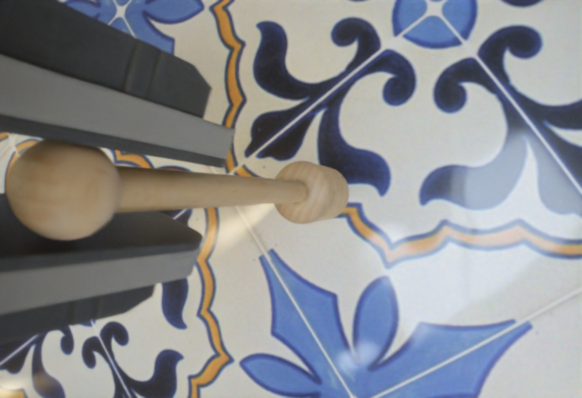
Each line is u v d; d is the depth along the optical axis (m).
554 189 0.115
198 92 0.056
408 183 0.130
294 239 0.146
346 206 0.138
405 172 0.131
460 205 0.125
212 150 0.057
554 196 0.115
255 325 0.152
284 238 0.147
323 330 0.142
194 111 0.057
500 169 0.120
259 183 0.085
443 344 0.127
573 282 0.113
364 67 0.136
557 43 0.114
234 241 0.155
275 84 0.148
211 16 0.158
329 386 0.141
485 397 0.122
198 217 0.161
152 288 0.063
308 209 0.116
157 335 0.170
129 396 0.177
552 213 0.115
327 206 0.115
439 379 0.127
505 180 0.120
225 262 0.157
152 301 0.170
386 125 0.133
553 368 0.115
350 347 0.138
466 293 0.124
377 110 0.134
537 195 0.116
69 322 0.051
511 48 0.118
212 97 0.158
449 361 0.126
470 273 0.124
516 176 0.119
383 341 0.134
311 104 0.143
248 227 0.153
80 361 0.189
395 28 0.132
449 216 0.126
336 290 0.140
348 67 0.138
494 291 0.121
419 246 0.129
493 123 0.121
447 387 0.126
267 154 0.149
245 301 0.153
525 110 0.117
